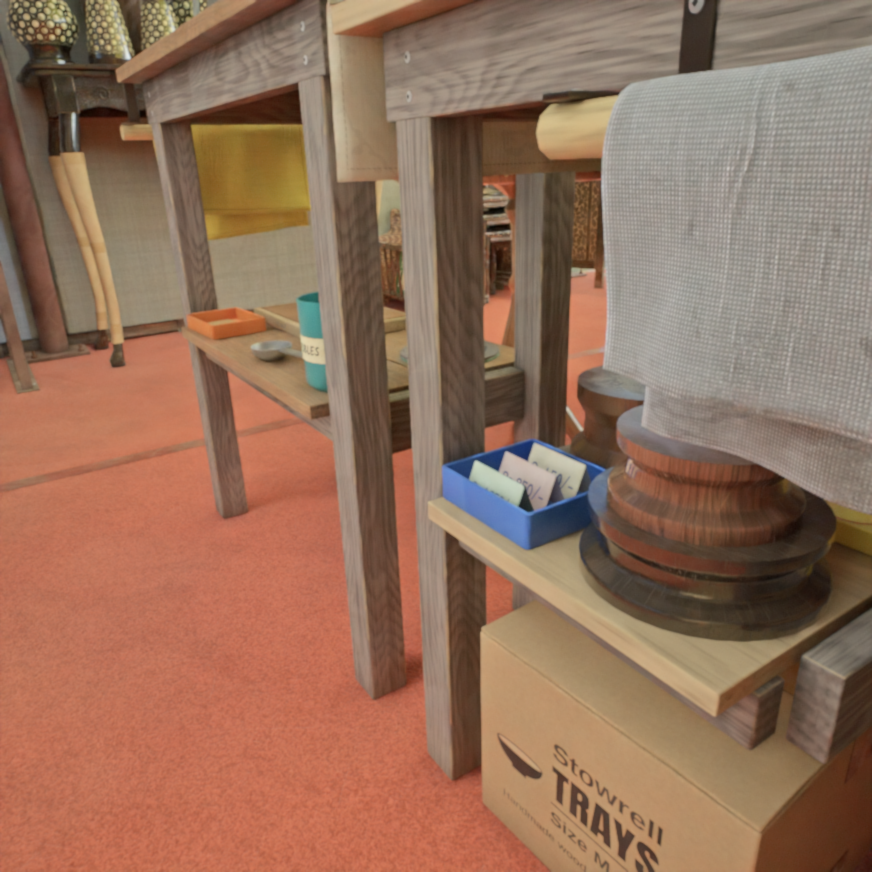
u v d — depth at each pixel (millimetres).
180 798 706
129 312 2652
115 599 1043
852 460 225
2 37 2211
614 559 446
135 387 2091
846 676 374
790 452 250
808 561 393
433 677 691
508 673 593
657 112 233
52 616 1008
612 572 440
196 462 1530
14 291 2440
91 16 2014
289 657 905
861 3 250
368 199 637
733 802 438
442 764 722
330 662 893
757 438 264
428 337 552
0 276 1973
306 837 660
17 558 1166
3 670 900
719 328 230
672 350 245
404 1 427
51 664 908
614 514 439
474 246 537
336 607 1005
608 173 253
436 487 597
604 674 550
